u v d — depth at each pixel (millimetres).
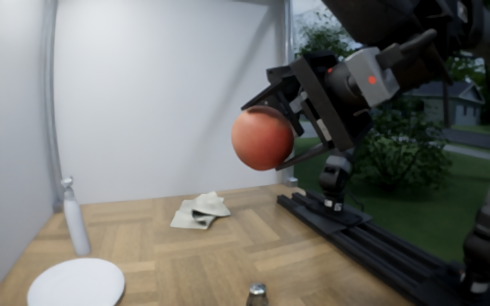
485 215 277
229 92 1012
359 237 614
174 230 729
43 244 567
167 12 862
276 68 492
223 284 492
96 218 774
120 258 562
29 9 545
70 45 758
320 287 468
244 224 774
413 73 168
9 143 511
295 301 433
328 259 567
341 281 479
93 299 403
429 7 158
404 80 177
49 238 605
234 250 627
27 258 486
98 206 877
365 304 399
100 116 856
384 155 2878
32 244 555
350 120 243
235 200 974
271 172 1148
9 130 512
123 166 922
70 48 761
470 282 295
